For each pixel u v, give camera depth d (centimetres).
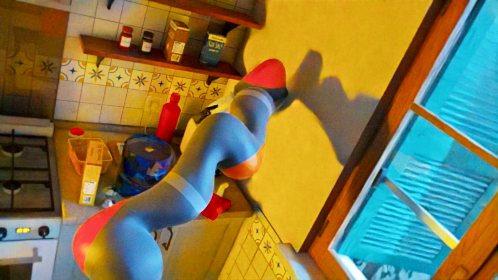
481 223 99.3
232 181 195.5
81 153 169.0
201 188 103.6
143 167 149.8
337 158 140.2
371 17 131.2
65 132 180.0
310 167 151.8
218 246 191.1
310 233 151.3
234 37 197.1
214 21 187.6
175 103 189.2
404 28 120.1
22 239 137.6
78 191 150.3
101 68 175.7
